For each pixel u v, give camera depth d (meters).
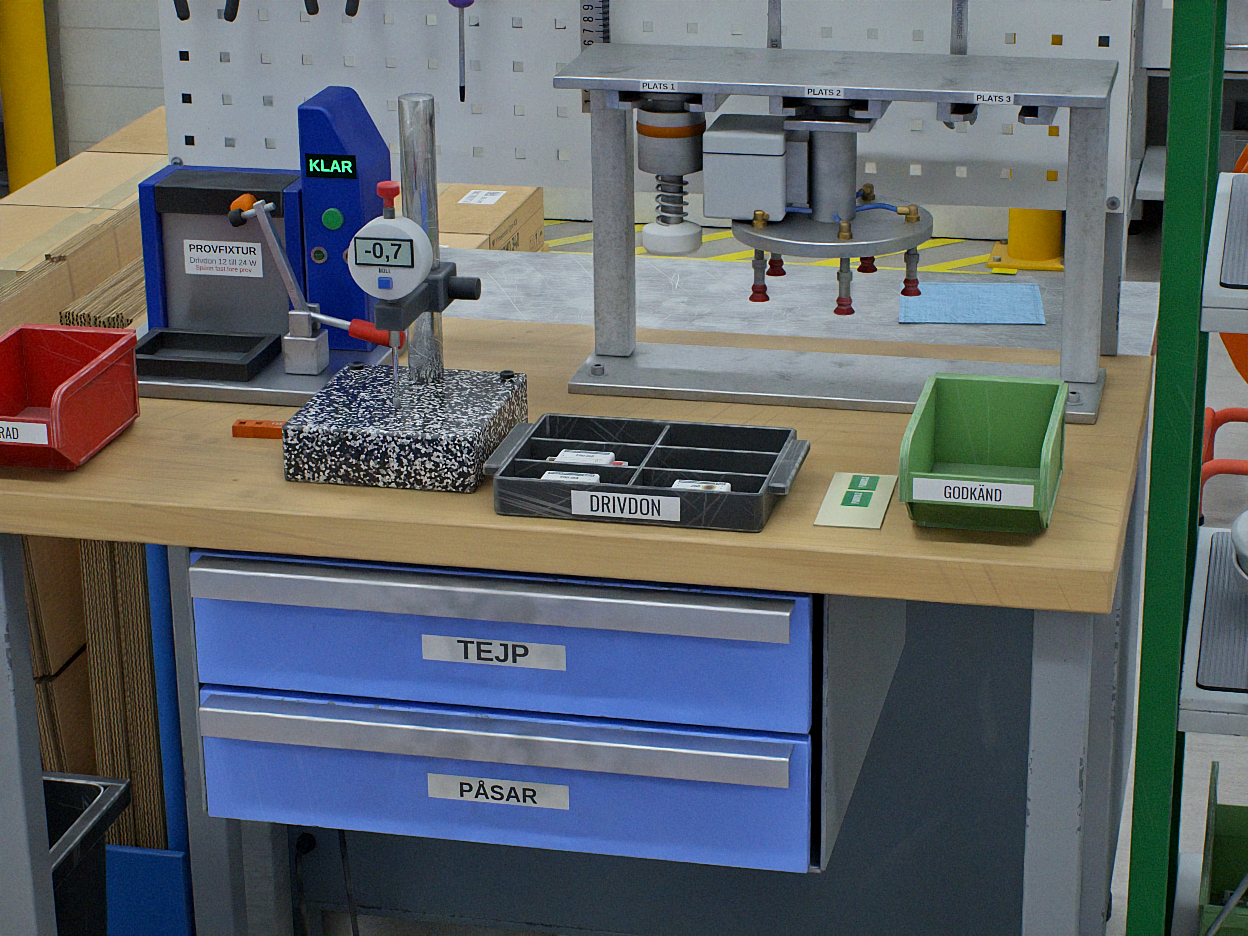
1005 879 2.805
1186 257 2.462
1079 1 2.333
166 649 2.849
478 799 2.178
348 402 2.214
